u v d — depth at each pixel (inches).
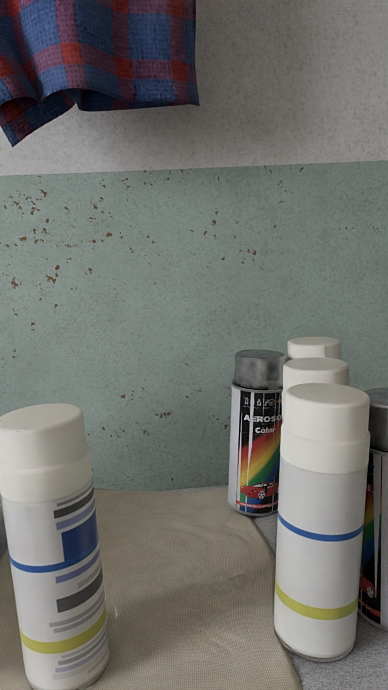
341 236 30.60
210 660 15.57
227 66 28.36
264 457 23.20
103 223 29.12
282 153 29.47
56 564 13.80
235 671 15.11
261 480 23.38
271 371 22.62
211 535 22.41
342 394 14.77
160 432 31.63
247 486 23.54
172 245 29.72
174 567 20.27
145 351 30.65
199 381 31.31
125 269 29.69
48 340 29.97
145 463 31.89
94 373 30.58
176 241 29.70
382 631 16.40
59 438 13.45
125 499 26.13
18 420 13.97
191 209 29.47
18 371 30.12
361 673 14.85
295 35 28.43
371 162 30.01
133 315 30.20
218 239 29.92
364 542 16.55
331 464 14.03
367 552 16.48
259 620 17.11
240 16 27.99
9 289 29.25
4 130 23.92
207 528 23.00
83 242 29.20
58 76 21.21
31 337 29.85
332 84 29.08
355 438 14.11
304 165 29.66
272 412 22.92
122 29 22.44
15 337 29.76
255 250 30.24
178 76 23.23
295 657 15.54
